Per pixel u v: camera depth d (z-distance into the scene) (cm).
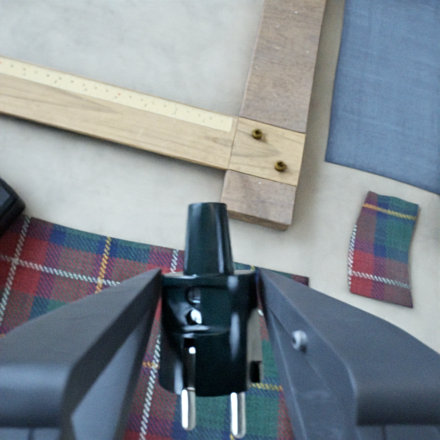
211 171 33.6
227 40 37.9
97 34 35.8
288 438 28.2
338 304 10.2
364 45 40.2
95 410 10.2
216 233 13.4
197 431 27.4
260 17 38.7
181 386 12.2
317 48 36.8
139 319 11.6
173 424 27.3
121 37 36.1
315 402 10.4
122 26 36.5
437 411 6.8
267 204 31.4
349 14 41.1
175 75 35.8
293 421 10.7
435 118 38.9
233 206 31.0
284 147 33.3
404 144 37.4
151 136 31.9
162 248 30.8
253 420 28.2
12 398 6.7
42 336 8.1
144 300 12.0
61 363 7.1
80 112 31.7
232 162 32.2
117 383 10.8
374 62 39.8
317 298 10.7
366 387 6.8
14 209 28.5
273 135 33.5
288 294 11.1
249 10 39.4
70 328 8.6
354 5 41.6
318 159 35.6
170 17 37.6
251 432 27.9
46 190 30.9
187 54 36.7
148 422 27.1
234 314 12.4
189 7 38.3
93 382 8.1
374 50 40.2
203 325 12.5
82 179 31.6
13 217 29.0
